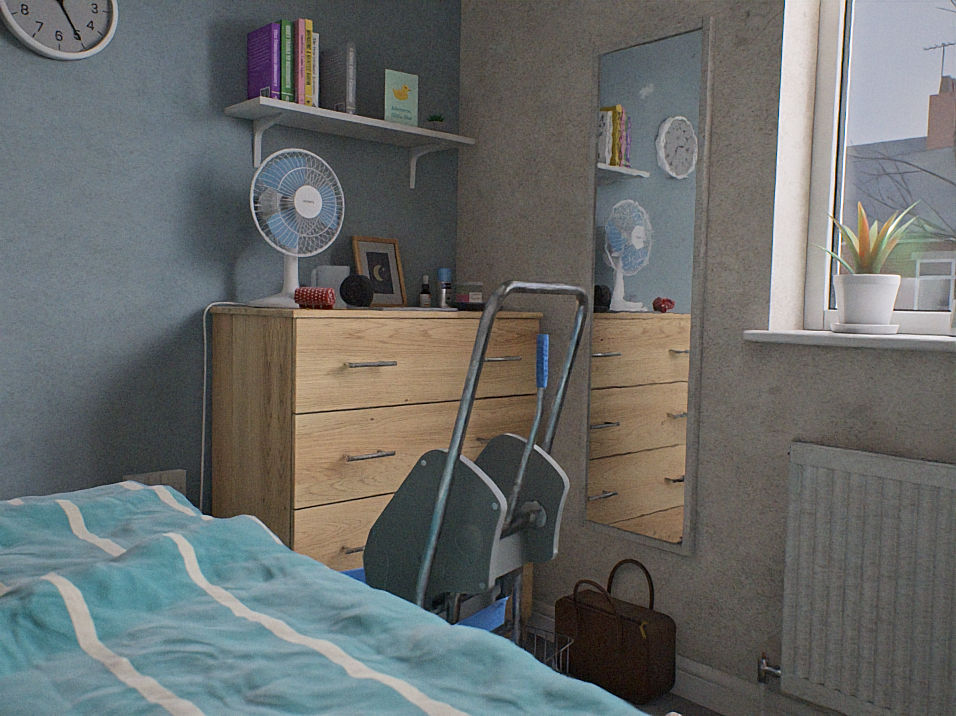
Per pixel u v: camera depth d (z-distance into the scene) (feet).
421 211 8.647
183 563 3.526
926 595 5.385
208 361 7.212
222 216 7.217
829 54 6.501
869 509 5.618
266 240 6.824
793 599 6.048
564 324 7.886
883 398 5.770
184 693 2.595
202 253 7.119
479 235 8.721
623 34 7.299
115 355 6.696
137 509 4.691
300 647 2.927
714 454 6.744
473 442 7.392
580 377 7.758
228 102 7.193
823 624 5.892
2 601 2.917
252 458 6.683
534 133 8.106
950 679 5.291
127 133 6.656
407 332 6.830
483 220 8.670
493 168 8.539
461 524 4.579
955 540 5.252
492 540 4.468
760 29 6.364
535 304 8.155
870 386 5.831
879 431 5.795
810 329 6.662
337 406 6.425
